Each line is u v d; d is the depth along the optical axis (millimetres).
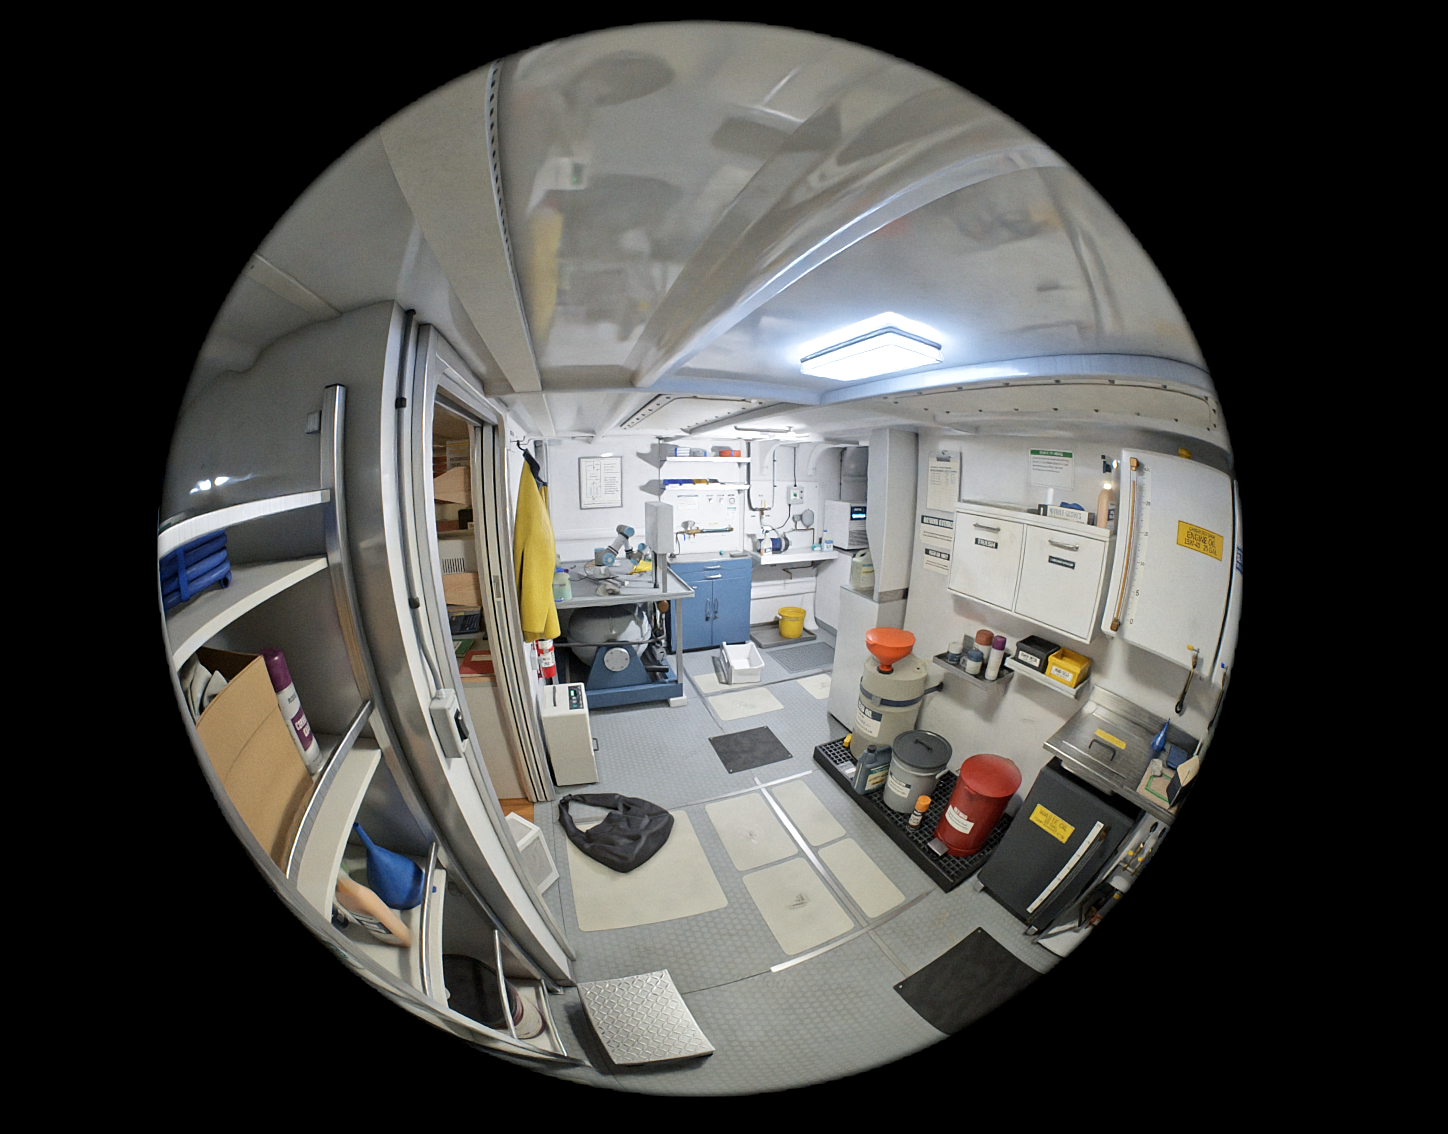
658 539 2568
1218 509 344
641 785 2058
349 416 415
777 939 1079
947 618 1961
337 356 382
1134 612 760
